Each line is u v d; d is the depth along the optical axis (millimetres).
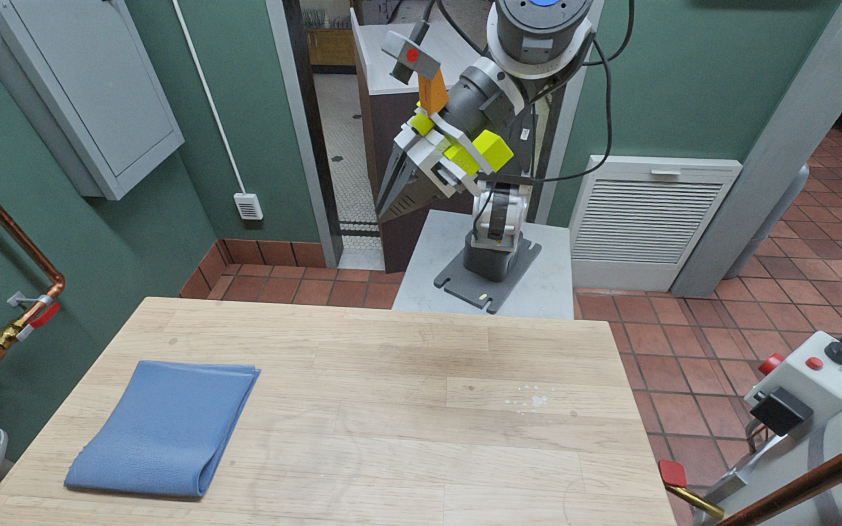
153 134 1285
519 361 528
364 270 1945
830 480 454
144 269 1430
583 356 534
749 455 793
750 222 1537
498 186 628
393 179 378
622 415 474
